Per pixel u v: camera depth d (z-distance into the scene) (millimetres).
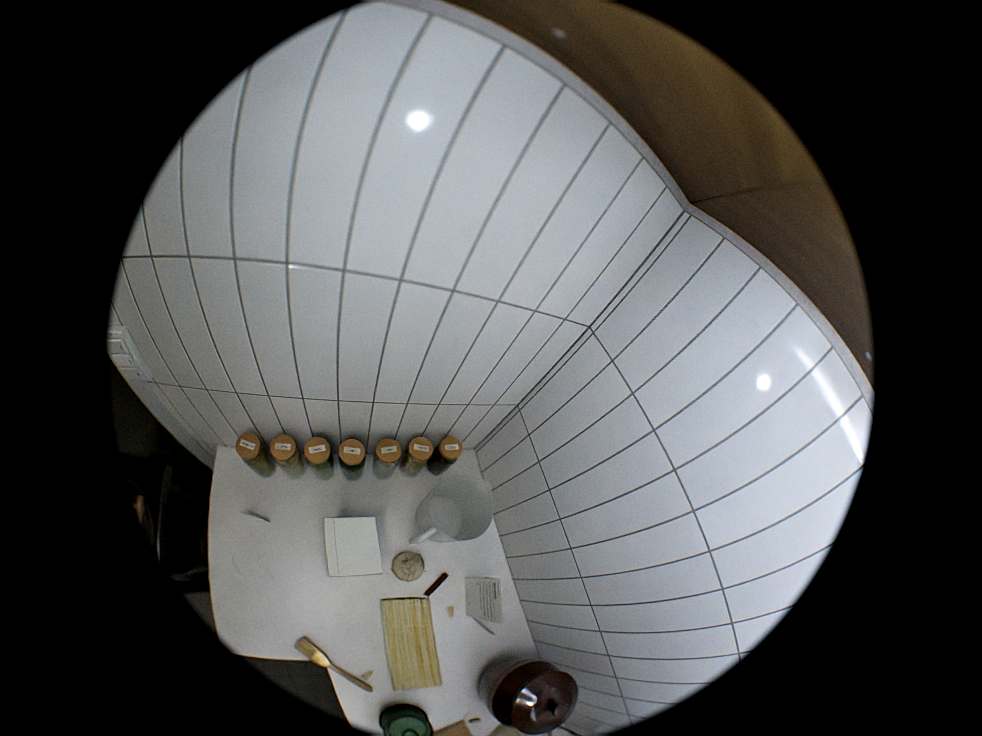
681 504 263
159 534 188
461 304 331
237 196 130
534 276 326
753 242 184
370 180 178
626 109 145
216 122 66
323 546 415
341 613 330
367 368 373
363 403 441
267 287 215
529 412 579
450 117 153
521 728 154
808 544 92
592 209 260
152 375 188
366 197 190
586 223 275
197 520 432
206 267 158
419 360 394
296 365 319
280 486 446
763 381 193
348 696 183
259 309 229
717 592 171
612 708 179
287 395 359
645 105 119
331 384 375
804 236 85
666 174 227
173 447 691
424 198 210
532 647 417
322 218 188
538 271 321
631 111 143
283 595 290
